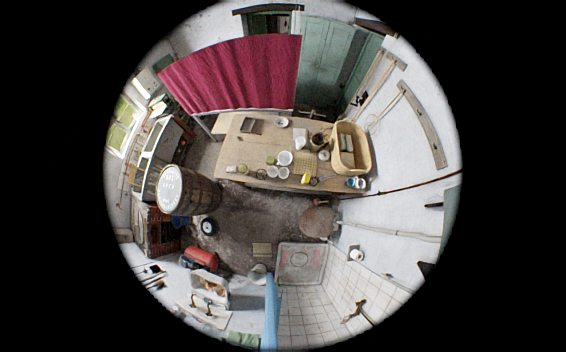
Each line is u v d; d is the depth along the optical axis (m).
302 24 0.678
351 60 1.129
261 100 1.016
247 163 0.973
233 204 1.661
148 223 0.762
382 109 0.675
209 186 1.349
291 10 0.562
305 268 1.340
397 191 0.538
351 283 0.648
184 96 0.817
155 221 0.910
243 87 0.857
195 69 0.560
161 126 1.322
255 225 1.580
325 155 0.995
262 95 0.954
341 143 0.950
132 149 0.787
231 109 1.163
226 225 1.556
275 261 1.413
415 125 0.365
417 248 0.239
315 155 0.999
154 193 1.062
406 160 0.474
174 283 0.515
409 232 0.329
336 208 1.503
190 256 1.038
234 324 0.346
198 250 1.208
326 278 1.132
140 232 0.645
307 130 1.074
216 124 1.833
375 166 0.820
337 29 0.633
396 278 0.267
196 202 1.045
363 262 0.659
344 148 0.934
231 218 1.595
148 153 0.992
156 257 0.706
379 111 0.719
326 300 0.792
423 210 0.289
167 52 0.638
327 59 1.189
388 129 0.640
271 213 1.641
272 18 1.626
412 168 0.420
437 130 0.199
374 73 0.603
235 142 1.034
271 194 1.724
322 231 1.166
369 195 0.829
